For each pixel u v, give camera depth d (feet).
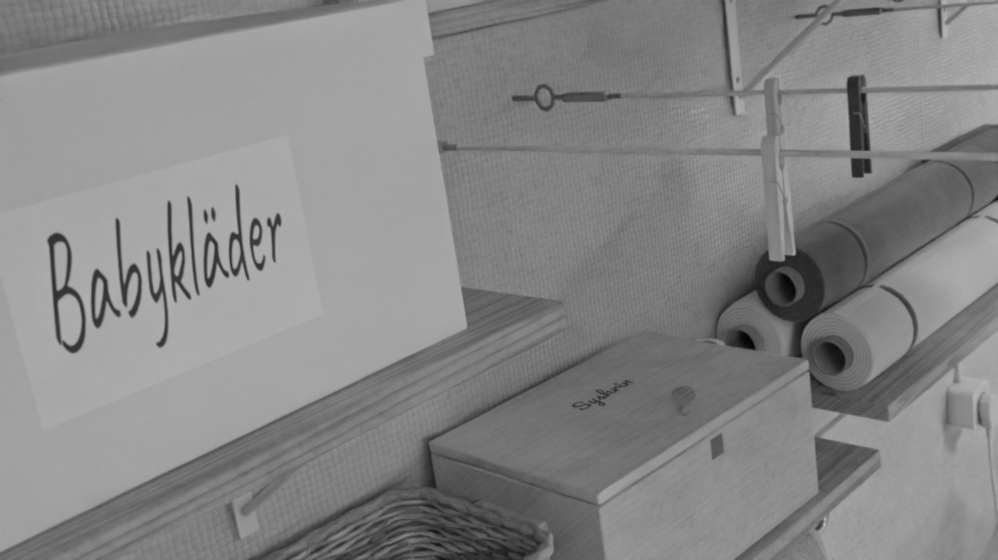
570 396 3.502
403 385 2.103
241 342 1.921
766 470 3.405
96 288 1.724
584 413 3.363
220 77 1.832
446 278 2.261
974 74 6.063
